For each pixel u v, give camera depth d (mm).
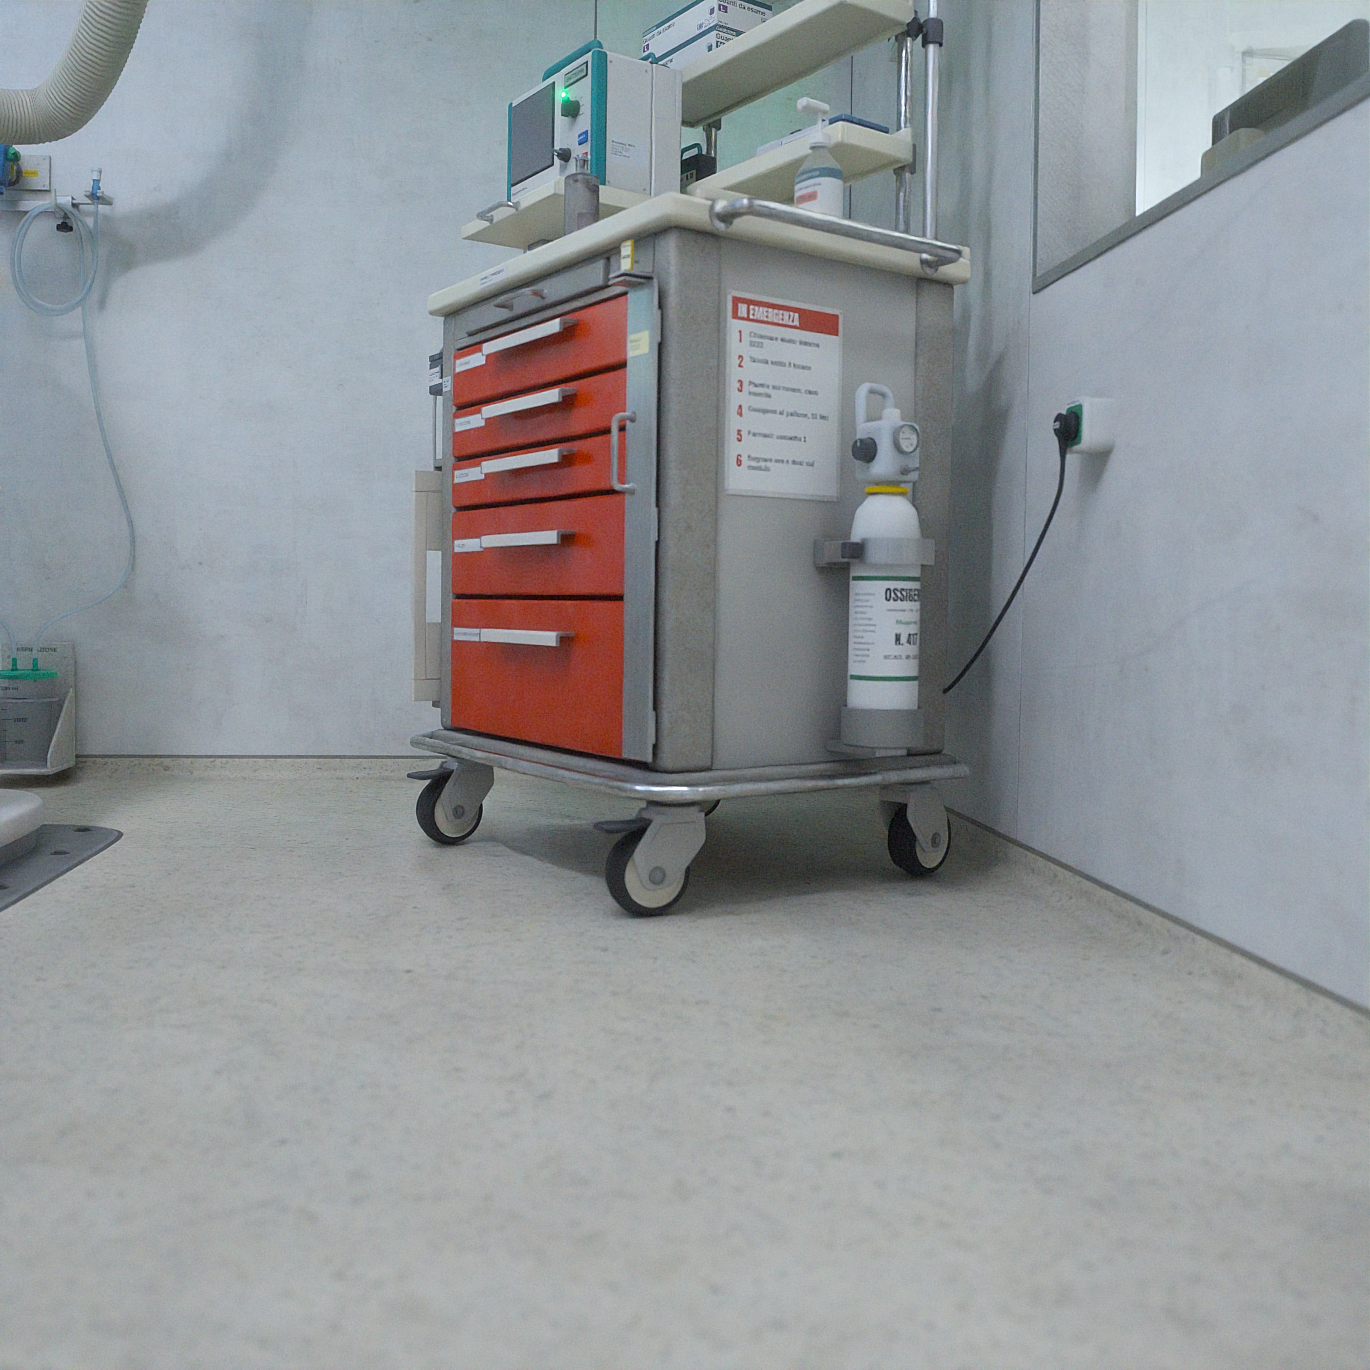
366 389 3259
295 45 3191
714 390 1864
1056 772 2062
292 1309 820
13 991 1471
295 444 3246
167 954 1643
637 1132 1115
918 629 1940
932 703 2139
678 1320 817
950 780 2571
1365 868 1293
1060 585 2051
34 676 3029
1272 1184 1016
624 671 1904
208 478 3227
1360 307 1303
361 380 3256
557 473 2071
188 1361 758
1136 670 1794
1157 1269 883
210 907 1899
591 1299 841
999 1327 811
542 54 3261
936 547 2125
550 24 3259
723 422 1888
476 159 3257
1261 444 1486
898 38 2166
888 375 2062
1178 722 1677
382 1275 866
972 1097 1203
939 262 2032
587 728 2012
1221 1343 790
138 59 3150
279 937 1739
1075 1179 1027
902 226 2175
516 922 1846
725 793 1832
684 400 1836
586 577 2006
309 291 3229
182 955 1640
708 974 1600
